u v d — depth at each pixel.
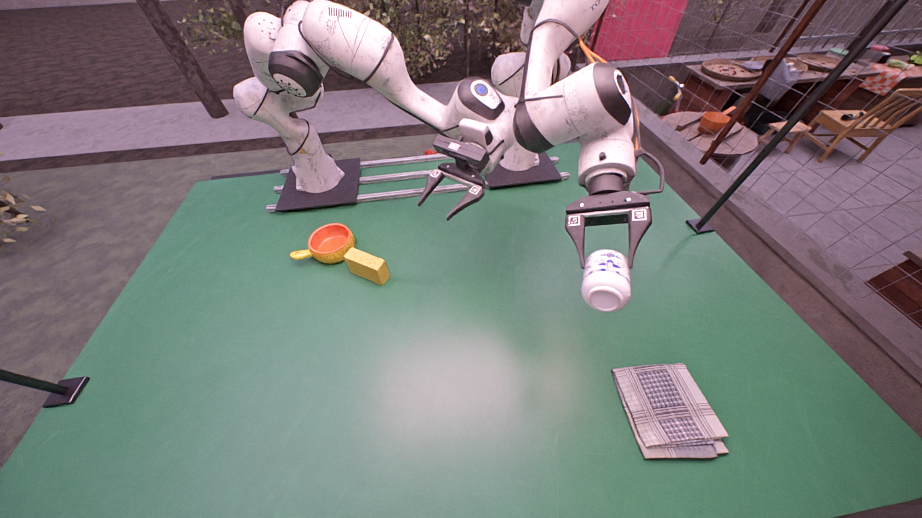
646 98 2.900
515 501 0.553
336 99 3.700
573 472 0.579
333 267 0.919
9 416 1.445
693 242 0.950
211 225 1.054
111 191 2.591
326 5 0.544
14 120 3.535
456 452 0.604
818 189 2.385
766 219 1.373
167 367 0.730
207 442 0.626
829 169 2.550
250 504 0.559
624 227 1.000
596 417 0.639
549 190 1.135
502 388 0.681
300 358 0.737
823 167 2.572
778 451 0.592
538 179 1.138
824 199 2.307
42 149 3.082
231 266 0.931
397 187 1.169
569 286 0.854
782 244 1.275
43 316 1.801
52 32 6.147
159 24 2.791
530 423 0.634
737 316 0.782
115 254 2.113
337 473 0.586
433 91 3.786
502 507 0.548
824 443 0.599
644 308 0.803
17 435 1.392
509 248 0.952
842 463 0.578
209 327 0.798
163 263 0.946
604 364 0.710
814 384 0.671
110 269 2.025
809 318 1.216
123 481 0.586
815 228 2.114
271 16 0.641
